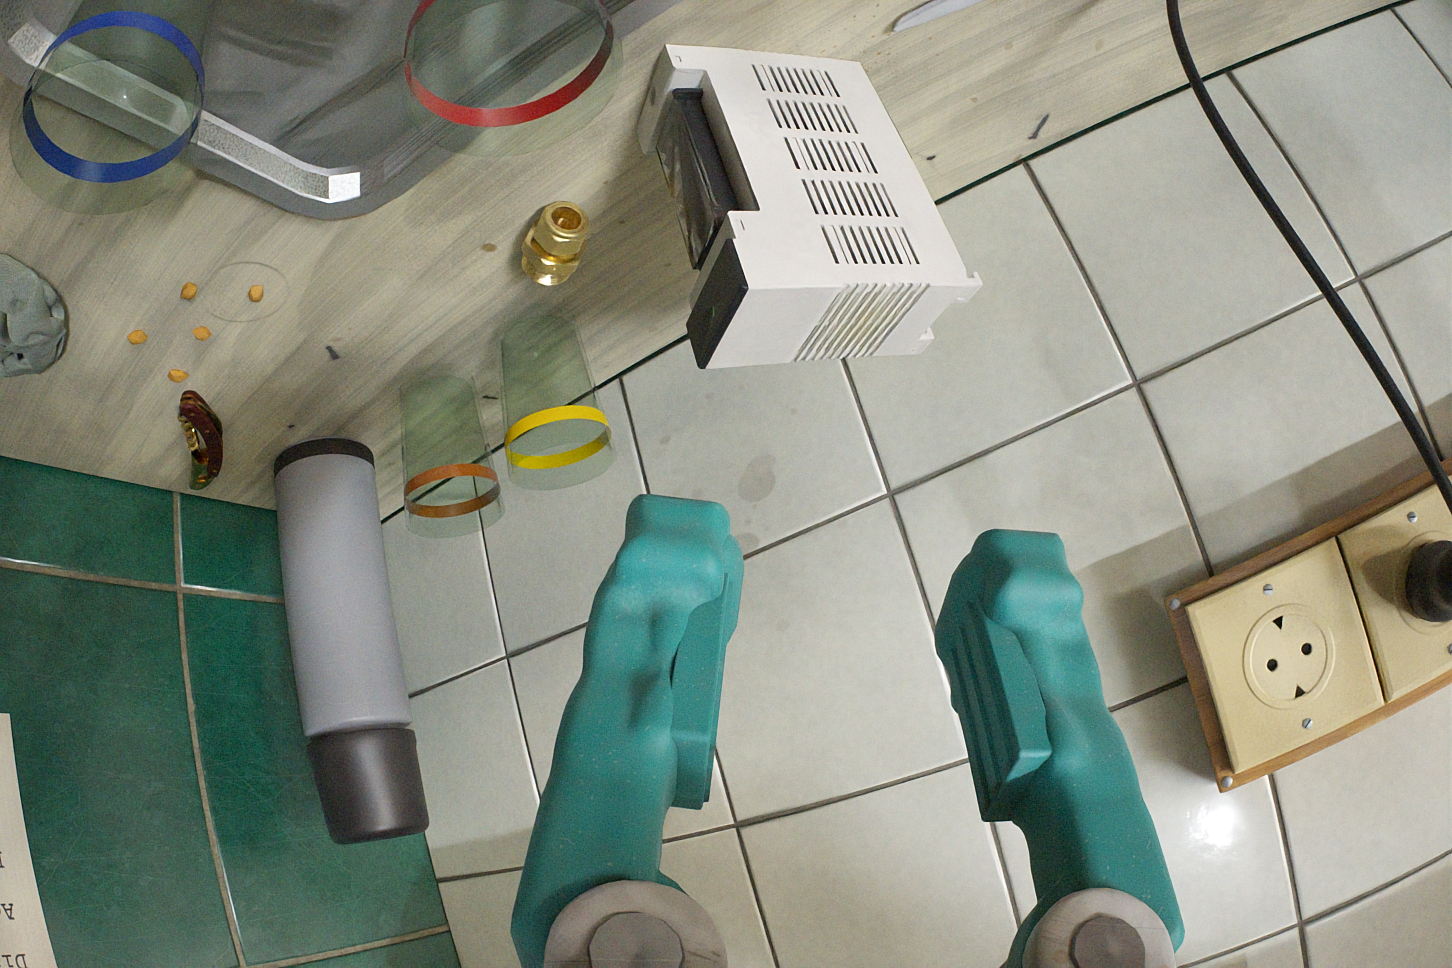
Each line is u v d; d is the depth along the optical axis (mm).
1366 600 303
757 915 469
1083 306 429
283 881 486
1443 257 318
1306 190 367
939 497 456
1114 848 88
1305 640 317
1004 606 116
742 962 467
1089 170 434
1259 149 382
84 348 350
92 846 368
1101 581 405
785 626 490
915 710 444
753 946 466
